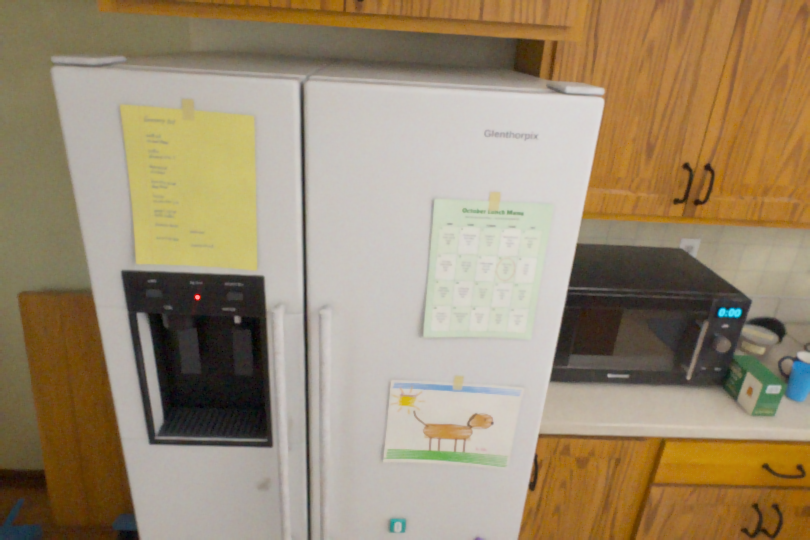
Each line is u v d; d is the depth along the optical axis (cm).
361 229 98.4
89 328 187.0
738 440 149.8
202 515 125.4
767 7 132.2
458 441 118.5
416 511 126.8
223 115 89.5
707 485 155.8
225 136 90.9
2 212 179.9
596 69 136.2
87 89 87.4
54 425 197.2
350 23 107.2
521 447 120.0
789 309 201.0
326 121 90.5
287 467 113.3
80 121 89.4
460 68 146.8
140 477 120.3
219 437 117.0
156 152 91.6
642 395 155.4
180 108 89.0
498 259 101.2
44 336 187.3
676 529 161.1
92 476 204.0
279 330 99.5
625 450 148.1
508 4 104.8
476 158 93.7
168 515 125.1
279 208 96.3
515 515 128.3
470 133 92.0
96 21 157.8
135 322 104.6
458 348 109.1
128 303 102.6
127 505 208.2
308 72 101.3
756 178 148.8
